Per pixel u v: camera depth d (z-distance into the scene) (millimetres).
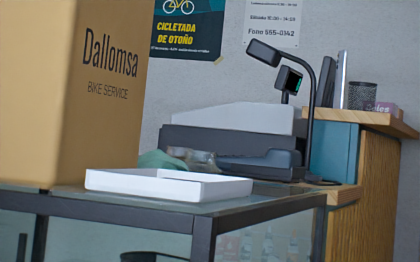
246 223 1056
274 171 1750
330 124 2089
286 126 2299
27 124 1080
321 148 2087
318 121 2098
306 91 3428
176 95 3589
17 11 1107
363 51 3383
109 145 1222
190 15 3618
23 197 983
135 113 1310
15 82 1093
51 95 1075
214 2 3594
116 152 1248
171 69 3611
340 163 2069
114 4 1209
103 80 1189
